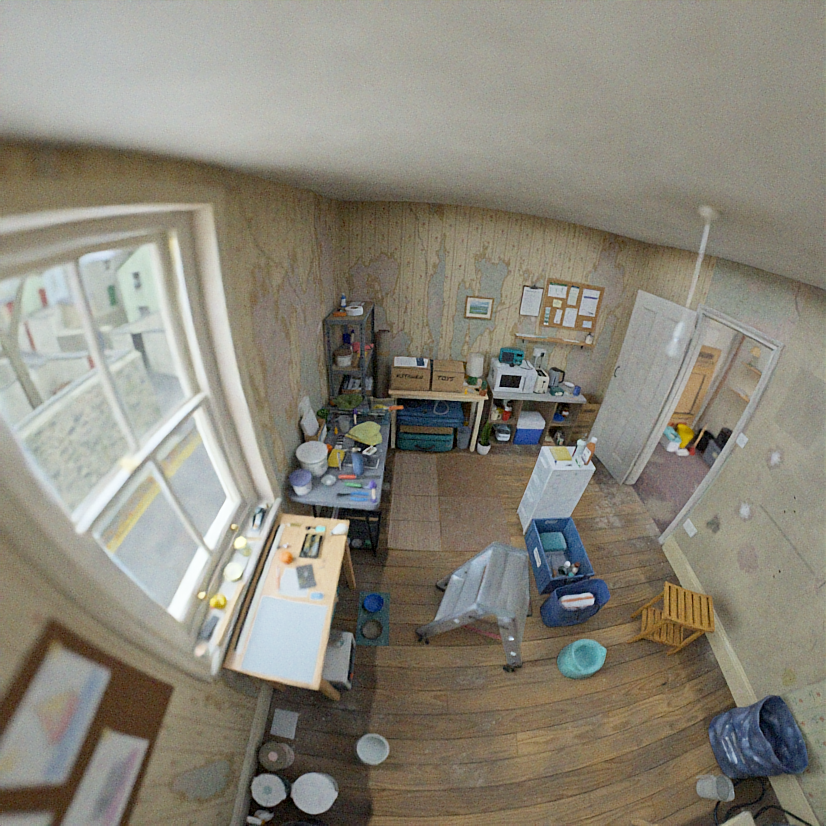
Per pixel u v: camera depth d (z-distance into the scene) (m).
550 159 0.754
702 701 1.038
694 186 0.554
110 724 0.340
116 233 0.588
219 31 0.177
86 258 0.551
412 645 1.703
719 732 0.779
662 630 1.463
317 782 0.823
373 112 0.527
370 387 3.323
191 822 0.389
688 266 2.088
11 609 0.233
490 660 1.608
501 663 1.585
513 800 0.823
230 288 1.100
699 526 1.884
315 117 0.535
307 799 0.736
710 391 3.610
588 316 3.153
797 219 0.376
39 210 0.286
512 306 3.154
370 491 1.913
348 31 0.227
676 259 2.230
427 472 3.175
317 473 1.969
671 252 2.283
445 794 0.886
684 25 0.109
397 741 1.160
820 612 0.671
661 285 2.496
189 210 0.879
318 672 0.979
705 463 3.309
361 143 0.776
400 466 3.233
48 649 0.278
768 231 0.581
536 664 1.557
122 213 0.576
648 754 0.874
